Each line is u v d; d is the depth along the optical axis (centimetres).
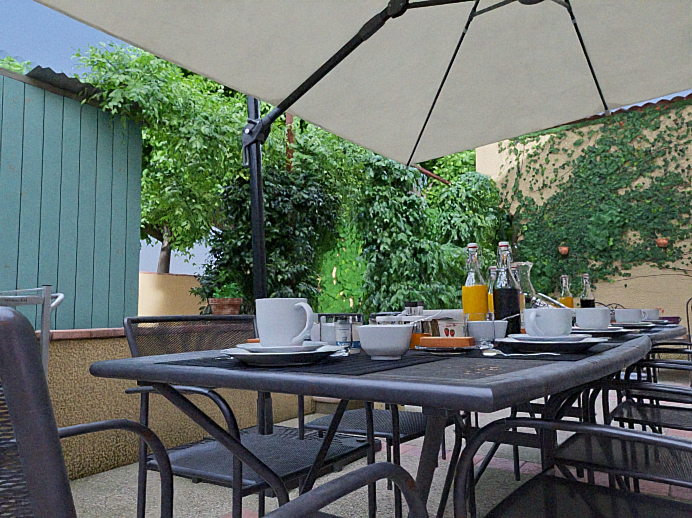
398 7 271.2
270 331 87.4
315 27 269.5
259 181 326.4
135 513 225.1
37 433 31.4
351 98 333.0
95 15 225.2
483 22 306.5
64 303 340.8
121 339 302.8
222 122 439.8
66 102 352.5
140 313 1306.9
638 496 111.8
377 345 90.9
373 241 630.4
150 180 782.1
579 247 972.2
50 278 334.7
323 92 321.4
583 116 365.1
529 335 107.6
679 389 115.4
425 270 656.8
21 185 325.1
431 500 232.1
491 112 368.4
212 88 865.7
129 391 142.6
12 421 31.1
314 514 105.2
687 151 896.5
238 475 115.9
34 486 31.9
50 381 268.4
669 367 164.1
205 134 408.1
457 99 364.5
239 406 375.1
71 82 351.0
